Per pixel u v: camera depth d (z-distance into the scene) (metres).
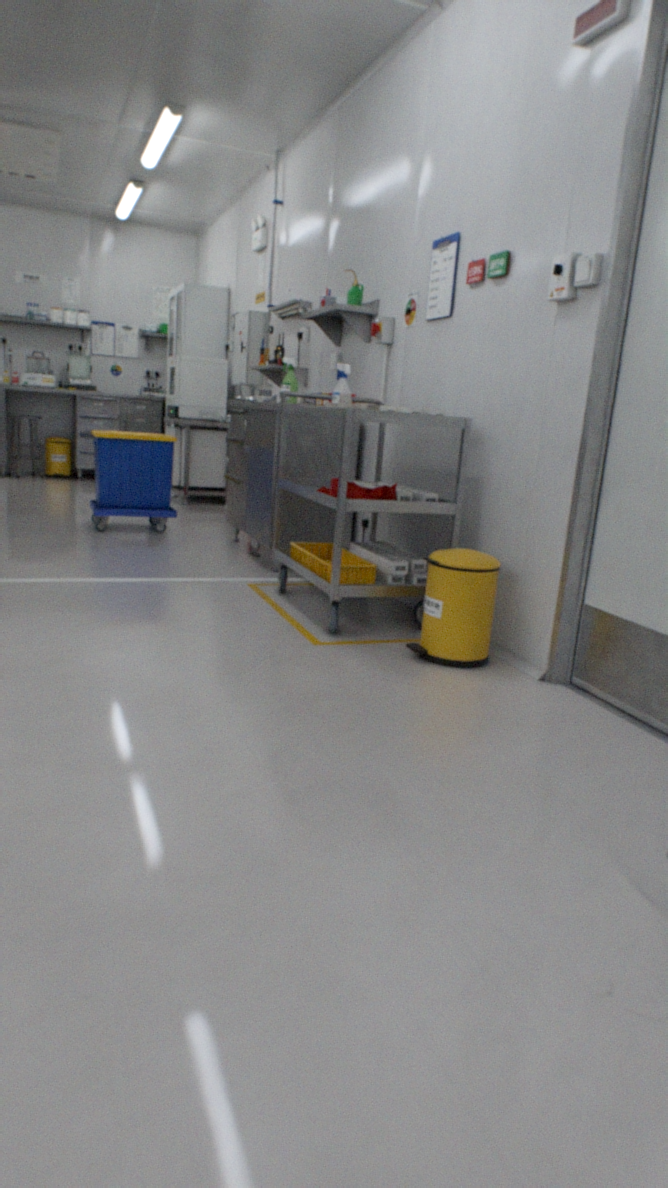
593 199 2.396
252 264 6.091
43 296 7.659
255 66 3.996
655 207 2.245
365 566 3.026
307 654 2.723
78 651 2.566
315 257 4.743
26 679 2.282
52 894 1.315
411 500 3.035
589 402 2.418
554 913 1.370
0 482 6.985
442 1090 0.989
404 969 1.201
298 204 5.031
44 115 4.944
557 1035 1.094
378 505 2.854
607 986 1.198
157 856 1.448
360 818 1.641
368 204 3.988
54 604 3.111
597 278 2.369
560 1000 1.161
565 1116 0.965
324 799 1.710
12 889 1.320
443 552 2.715
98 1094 0.945
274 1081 0.983
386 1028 1.082
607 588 2.454
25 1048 1.003
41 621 2.868
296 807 1.666
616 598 2.416
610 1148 0.927
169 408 6.641
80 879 1.361
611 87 2.316
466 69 3.082
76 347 7.839
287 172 5.236
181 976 1.150
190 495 7.082
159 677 2.383
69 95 4.582
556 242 2.567
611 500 2.432
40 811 1.571
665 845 1.628
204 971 1.164
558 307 2.562
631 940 1.312
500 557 2.901
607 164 2.337
